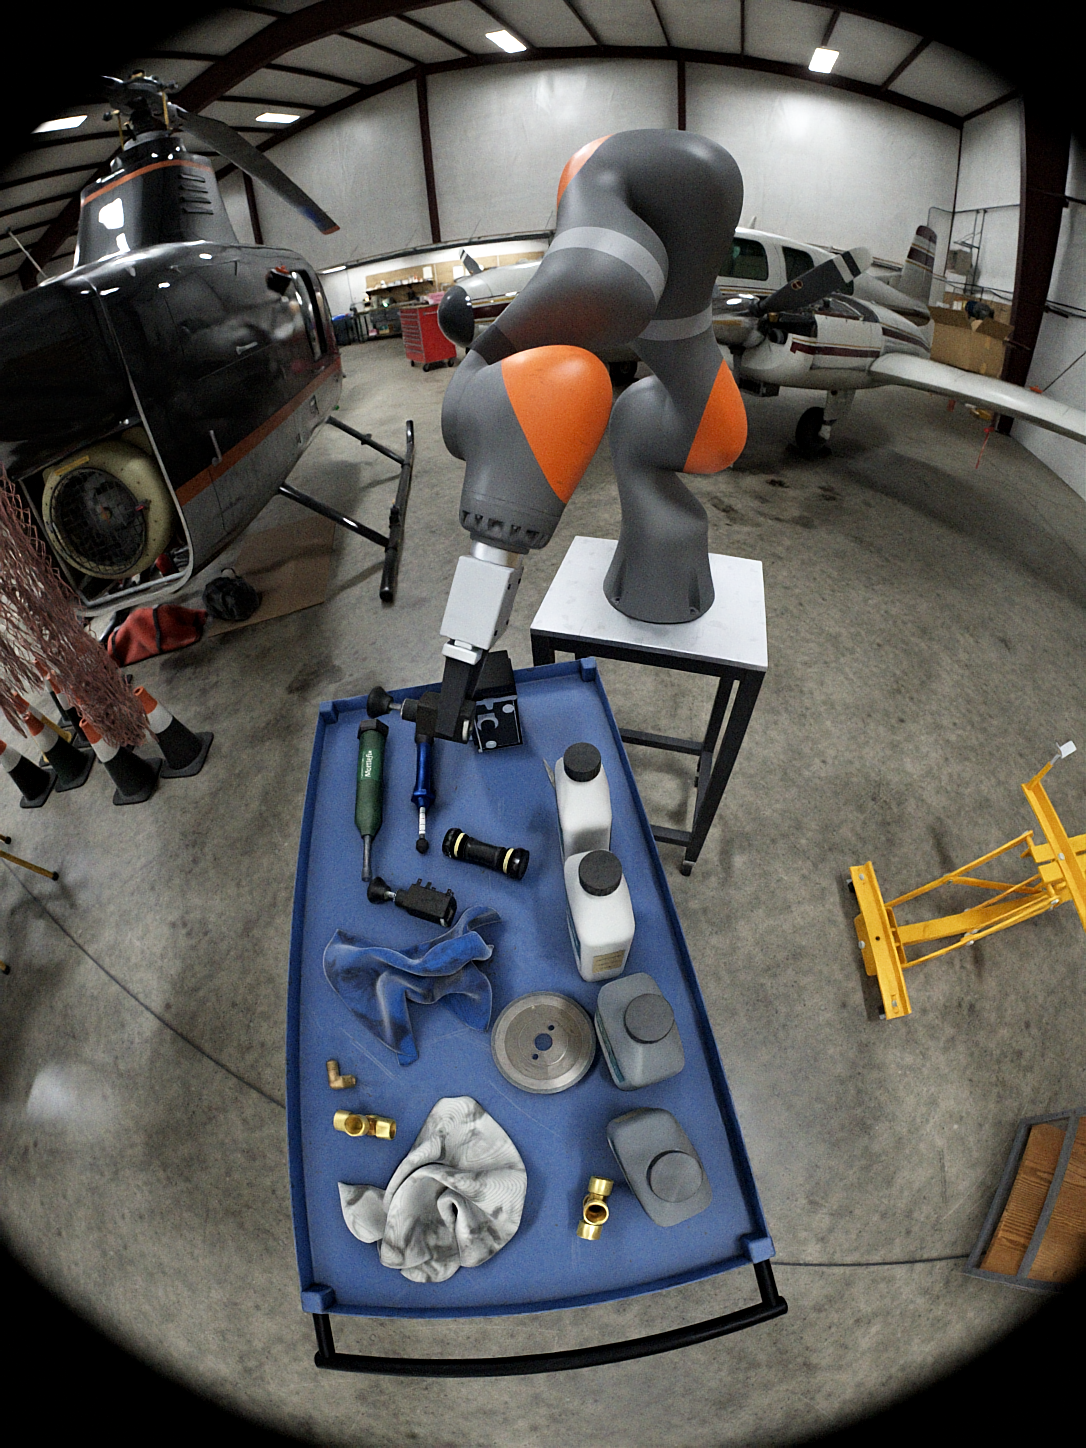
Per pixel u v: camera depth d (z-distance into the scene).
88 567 1.646
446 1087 0.503
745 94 5.725
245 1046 1.192
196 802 1.806
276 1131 1.029
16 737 2.110
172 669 2.400
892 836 1.579
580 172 0.402
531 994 0.572
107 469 1.404
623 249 0.384
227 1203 0.855
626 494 0.883
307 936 0.632
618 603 1.018
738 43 4.483
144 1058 1.112
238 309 1.657
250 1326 0.599
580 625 1.000
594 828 0.560
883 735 1.885
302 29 3.224
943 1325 0.490
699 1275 0.324
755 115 6.057
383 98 6.995
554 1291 0.335
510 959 0.613
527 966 0.606
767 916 1.443
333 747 0.863
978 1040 1.057
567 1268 0.354
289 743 2.004
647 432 0.765
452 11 3.887
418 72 6.304
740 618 0.999
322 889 0.681
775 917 1.438
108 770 1.705
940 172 5.426
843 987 1.260
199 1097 1.061
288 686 2.242
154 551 1.712
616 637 0.971
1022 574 2.761
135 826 1.720
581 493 3.432
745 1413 0.452
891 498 3.467
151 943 1.389
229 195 9.156
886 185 6.225
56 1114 0.897
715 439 0.735
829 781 1.759
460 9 3.847
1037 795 1.085
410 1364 0.252
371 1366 0.243
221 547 1.912
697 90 5.950
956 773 1.726
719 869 1.566
